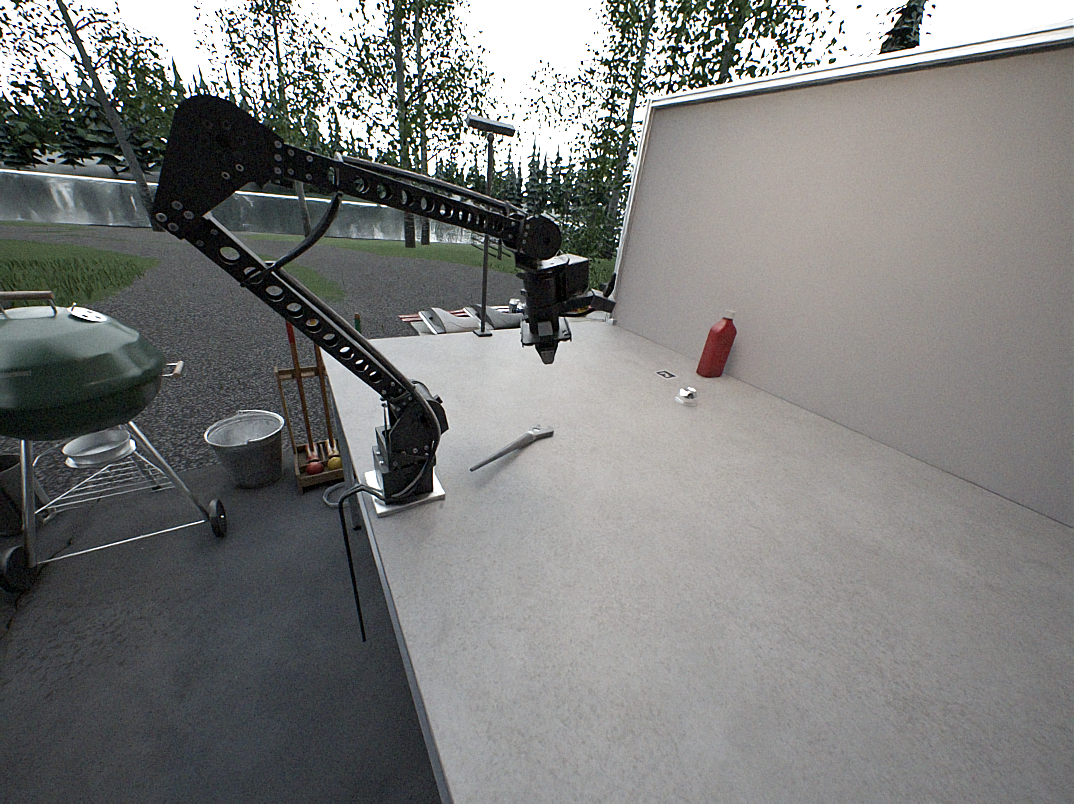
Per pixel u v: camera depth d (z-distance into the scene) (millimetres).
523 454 829
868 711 447
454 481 727
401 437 600
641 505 724
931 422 969
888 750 414
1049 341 795
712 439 977
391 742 1018
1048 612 603
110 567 1361
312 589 1372
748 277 1298
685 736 406
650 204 1588
